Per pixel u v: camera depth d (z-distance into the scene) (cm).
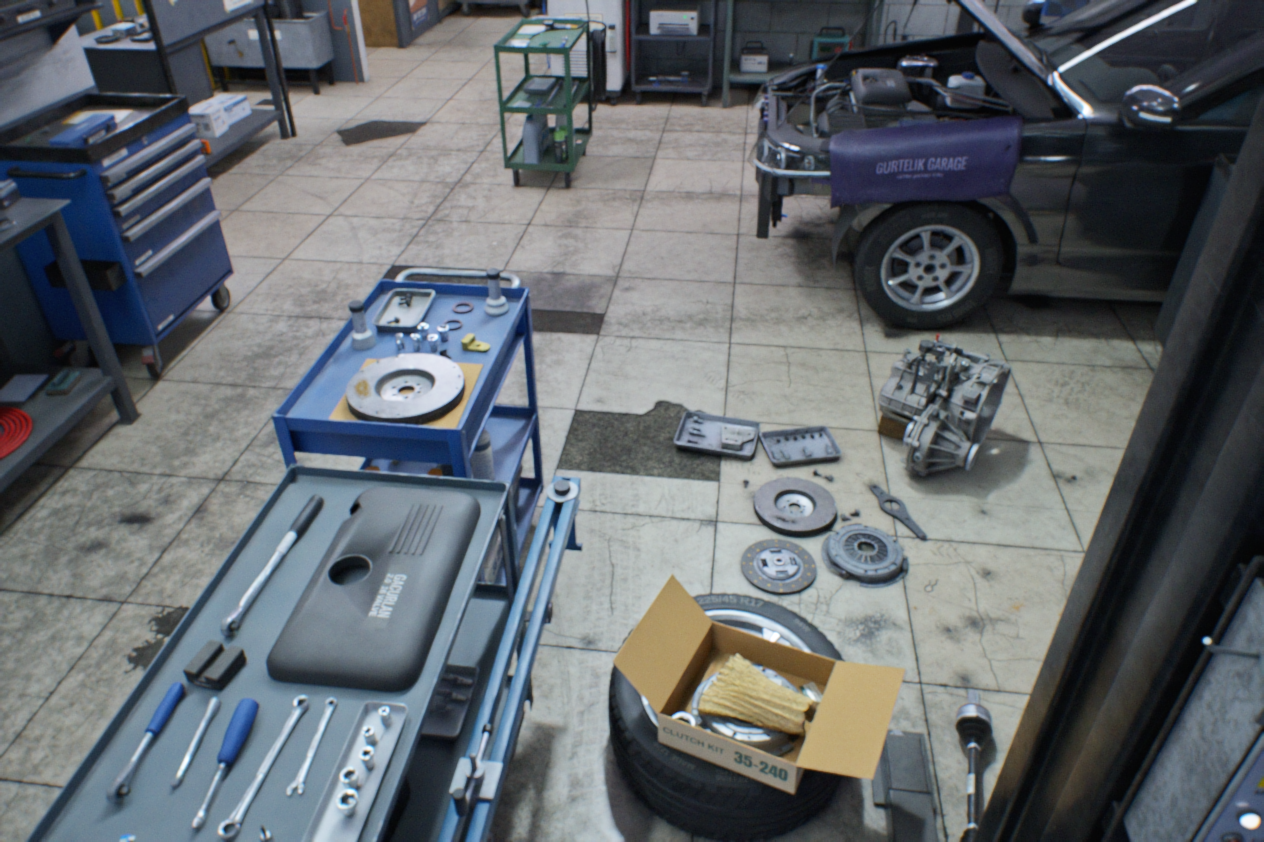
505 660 181.4
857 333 410.0
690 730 202.6
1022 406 360.9
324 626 154.7
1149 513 105.3
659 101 715.5
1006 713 241.6
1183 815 92.4
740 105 705.0
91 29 772.7
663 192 554.5
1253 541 84.3
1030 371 382.4
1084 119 358.3
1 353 346.0
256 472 329.3
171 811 131.7
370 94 737.6
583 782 225.7
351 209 535.4
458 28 939.2
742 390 371.9
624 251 484.3
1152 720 99.8
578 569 287.3
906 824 207.6
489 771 160.0
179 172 375.7
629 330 413.7
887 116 437.5
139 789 134.6
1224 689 86.6
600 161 601.4
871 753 189.2
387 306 254.7
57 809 130.3
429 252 484.9
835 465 330.4
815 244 490.0
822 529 300.2
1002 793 143.9
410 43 885.1
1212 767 87.7
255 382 379.5
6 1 331.0
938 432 310.7
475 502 184.3
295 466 193.9
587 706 244.4
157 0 489.8
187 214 388.0
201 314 429.1
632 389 373.1
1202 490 95.0
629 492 318.5
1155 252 374.6
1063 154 357.4
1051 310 426.7
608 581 282.8
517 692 174.9
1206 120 347.5
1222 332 91.5
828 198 544.7
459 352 236.5
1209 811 88.0
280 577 170.7
